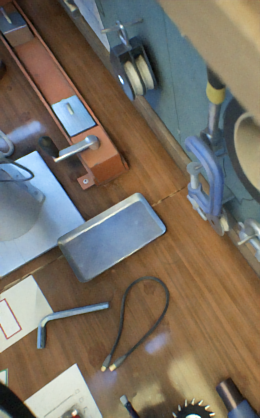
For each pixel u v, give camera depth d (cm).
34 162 101.4
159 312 86.1
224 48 14.5
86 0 84.9
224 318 85.4
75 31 121.5
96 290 88.5
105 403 79.3
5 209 84.9
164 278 89.3
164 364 81.8
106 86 113.1
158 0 17.8
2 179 85.9
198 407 78.0
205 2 14.1
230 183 63.9
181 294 87.7
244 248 85.2
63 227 93.8
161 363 81.9
